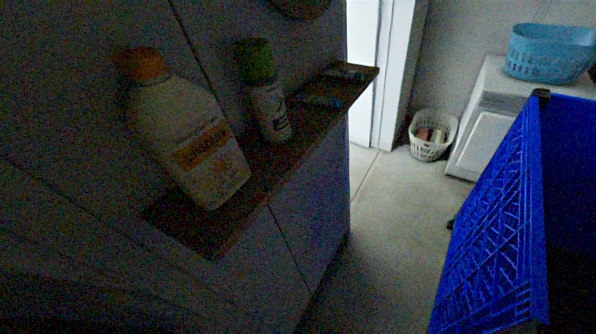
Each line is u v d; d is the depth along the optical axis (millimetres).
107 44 240
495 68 1529
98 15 228
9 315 235
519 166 758
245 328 675
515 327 416
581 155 948
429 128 2267
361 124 2042
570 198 1088
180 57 306
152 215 316
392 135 2015
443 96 2084
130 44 256
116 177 282
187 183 271
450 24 1706
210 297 496
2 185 204
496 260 607
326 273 1336
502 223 682
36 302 251
